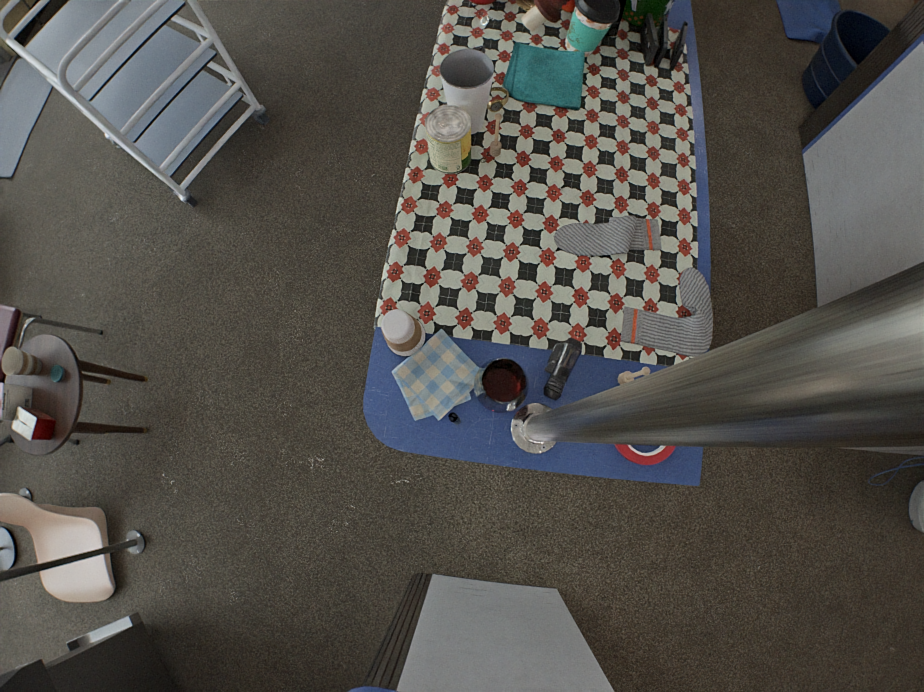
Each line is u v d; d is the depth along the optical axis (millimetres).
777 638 1493
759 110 1923
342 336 1703
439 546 1570
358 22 1990
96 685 1034
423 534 1577
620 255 794
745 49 1998
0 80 2006
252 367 1679
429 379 749
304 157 1843
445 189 814
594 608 1529
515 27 890
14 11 1894
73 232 1787
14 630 1435
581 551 1568
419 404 743
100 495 1574
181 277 1744
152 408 1644
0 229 1798
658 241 795
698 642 1499
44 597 1477
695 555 1562
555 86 851
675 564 1557
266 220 1789
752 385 121
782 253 1784
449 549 1568
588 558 1564
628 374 730
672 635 1506
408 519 1586
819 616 1504
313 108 1891
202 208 1801
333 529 1575
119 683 1123
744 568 1550
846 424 88
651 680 1473
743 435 135
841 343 85
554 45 881
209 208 1801
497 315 772
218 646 1479
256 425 1640
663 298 780
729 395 134
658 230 799
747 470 1620
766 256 1780
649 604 1530
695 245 800
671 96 862
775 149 1882
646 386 214
